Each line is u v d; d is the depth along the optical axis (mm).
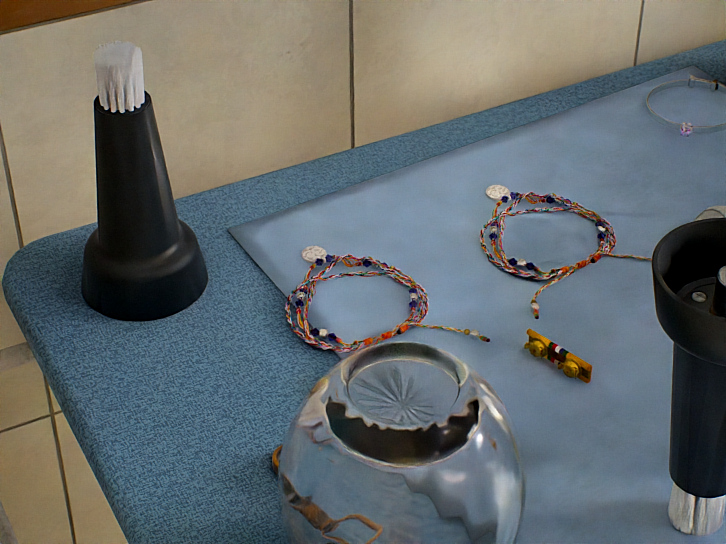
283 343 672
